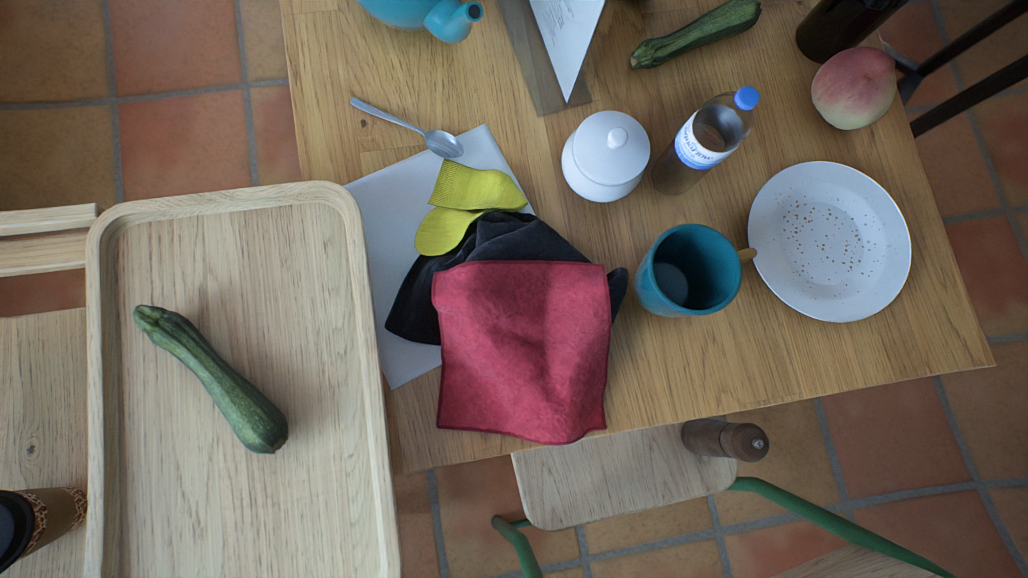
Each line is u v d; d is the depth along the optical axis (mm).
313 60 648
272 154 1394
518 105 655
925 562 571
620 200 640
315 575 504
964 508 1341
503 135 646
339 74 647
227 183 1371
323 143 629
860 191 646
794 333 623
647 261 536
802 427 1352
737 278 536
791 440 1343
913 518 1328
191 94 1412
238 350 537
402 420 575
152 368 529
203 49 1436
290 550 506
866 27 619
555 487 846
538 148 646
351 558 508
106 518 494
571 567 1255
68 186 1343
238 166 1381
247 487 514
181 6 1455
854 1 600
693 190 649
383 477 513
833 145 673
